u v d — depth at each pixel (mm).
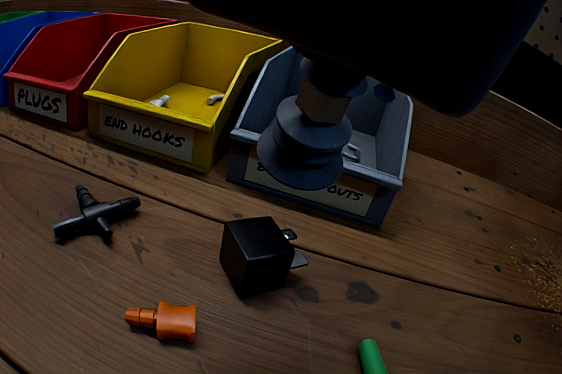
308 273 186
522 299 197
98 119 241
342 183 224
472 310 182
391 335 159
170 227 191
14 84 243
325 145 82
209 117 317
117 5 362
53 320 119
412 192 292
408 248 223
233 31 344
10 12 373
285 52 291
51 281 135
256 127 277
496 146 352
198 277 166
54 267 142
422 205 277
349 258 204
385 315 170
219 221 209
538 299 199
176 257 173
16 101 252
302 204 240
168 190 219
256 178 236
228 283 168
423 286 194
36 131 239
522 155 348
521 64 377
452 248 234
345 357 144
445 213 275
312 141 82
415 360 147
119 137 244
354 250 210
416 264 211
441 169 355
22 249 143
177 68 366
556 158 335
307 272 187
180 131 230
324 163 88
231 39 349
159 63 322
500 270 221
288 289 173
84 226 165
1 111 253
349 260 203
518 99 403
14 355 95
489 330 169
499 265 227
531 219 312
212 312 150
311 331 153
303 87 77
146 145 242
